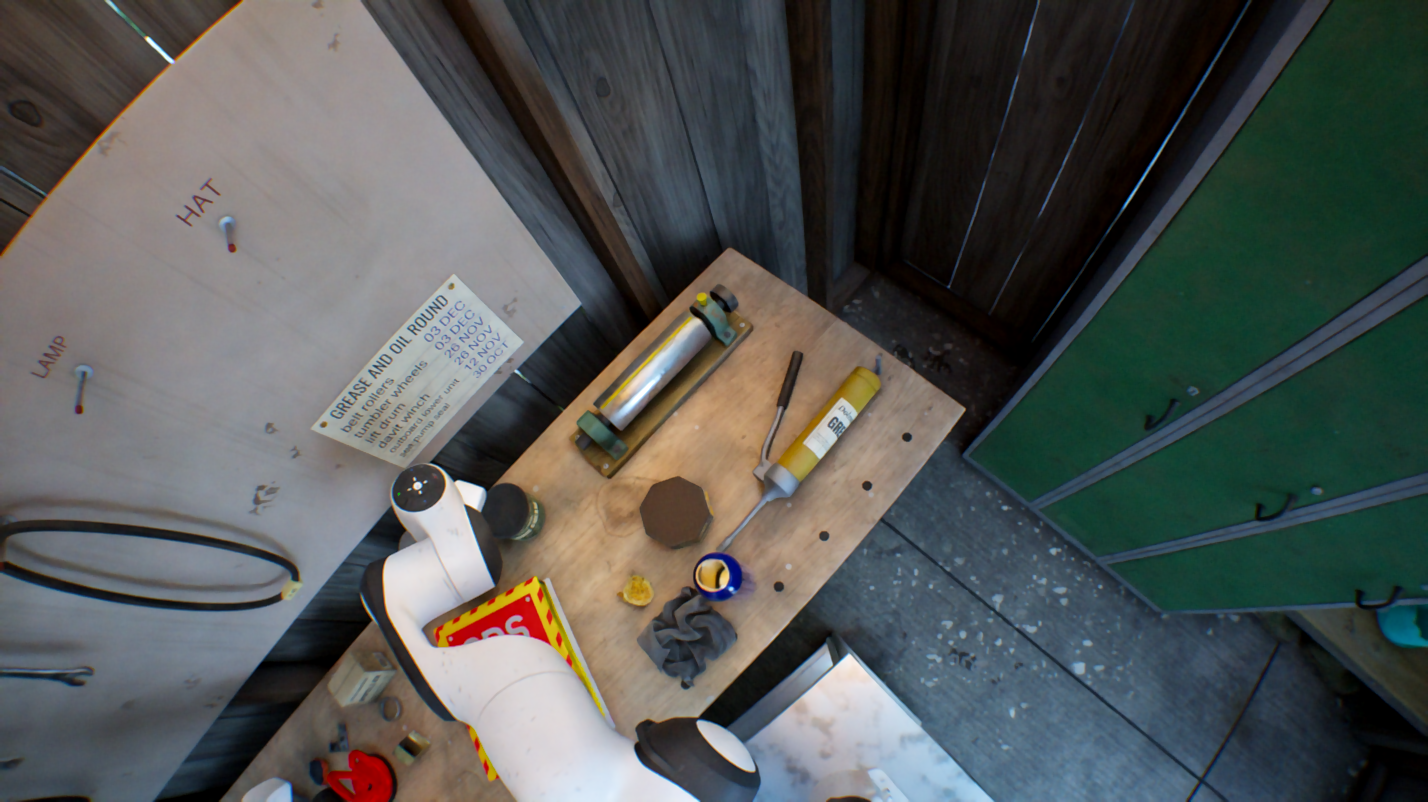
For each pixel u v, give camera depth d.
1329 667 1.178
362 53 0.421
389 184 0.535
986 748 1.417
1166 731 1.302
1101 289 0.787
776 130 1.189
